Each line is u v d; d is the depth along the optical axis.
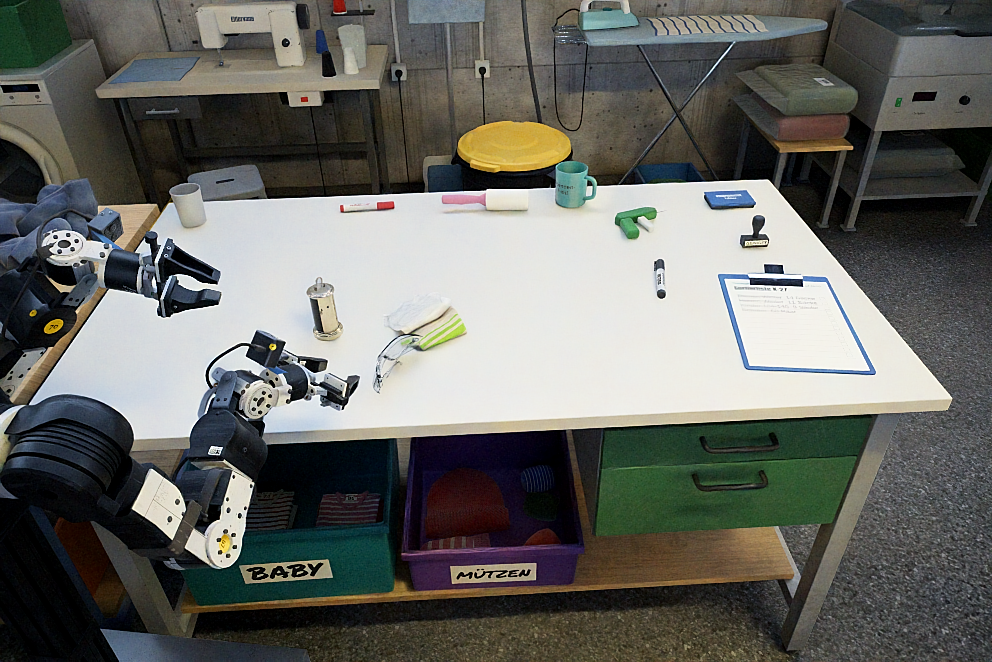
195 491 0.934
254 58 3.436
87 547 1.736
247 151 3.796
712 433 1.348
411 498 1.788
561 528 1.895
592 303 1.508
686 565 1.804
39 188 3.592
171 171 3.968
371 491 2.008
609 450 1.359
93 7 3.472
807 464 1.411
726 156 4.087
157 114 3.164
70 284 0.996
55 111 3.084
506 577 1.731
